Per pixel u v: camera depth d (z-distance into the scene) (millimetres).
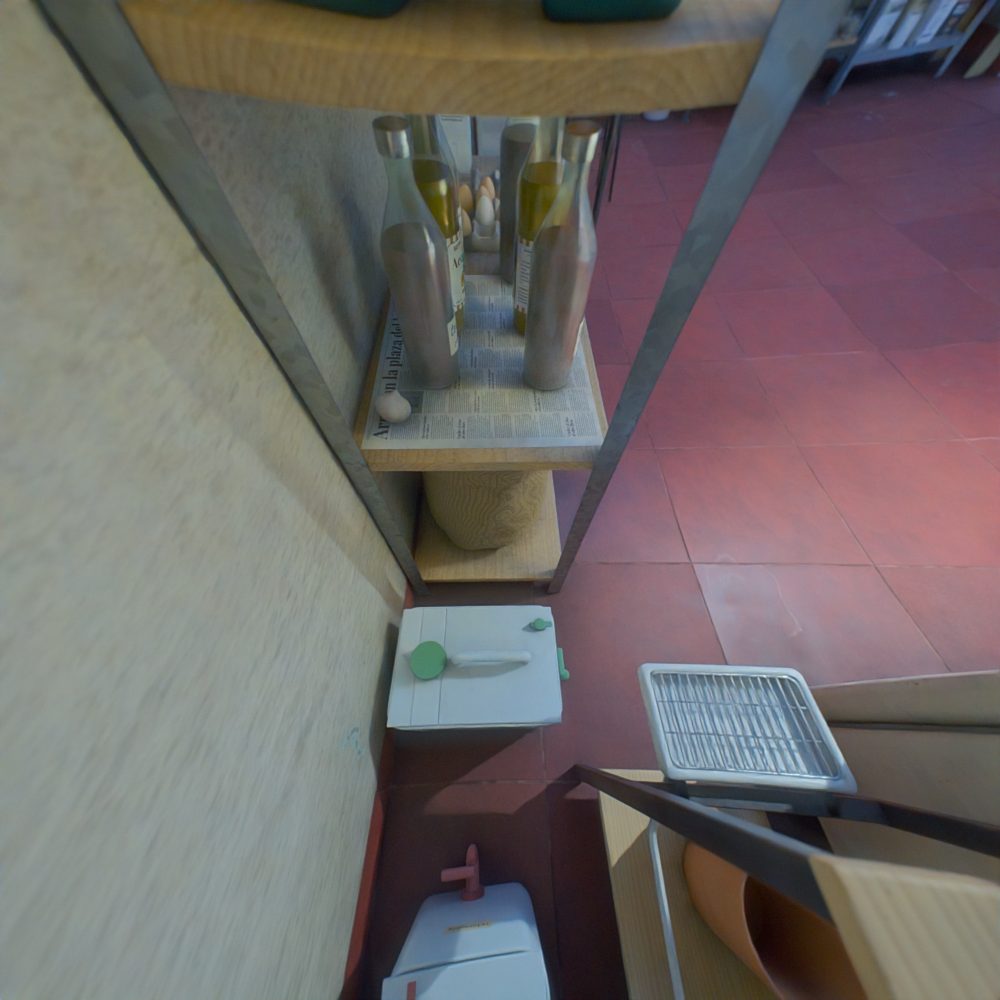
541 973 499
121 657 231
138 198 254
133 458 236
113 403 227
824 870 205
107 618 223
